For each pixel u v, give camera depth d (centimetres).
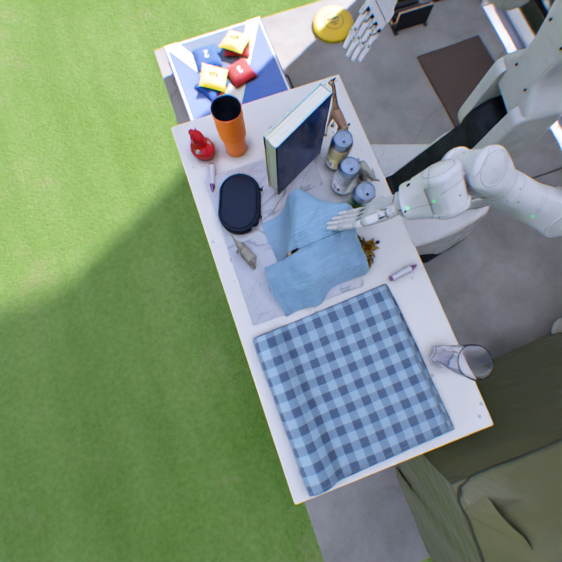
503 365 124.4
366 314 84.2
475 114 87.9
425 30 187.8
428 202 56.6
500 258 164.0
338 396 80.7
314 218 76.2
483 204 125.6
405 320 84.7
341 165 79.6
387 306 84.5
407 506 143.8
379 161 132.0
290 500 150.6
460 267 163.1
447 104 178.3
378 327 83.6
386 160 132.1
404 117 177.8
